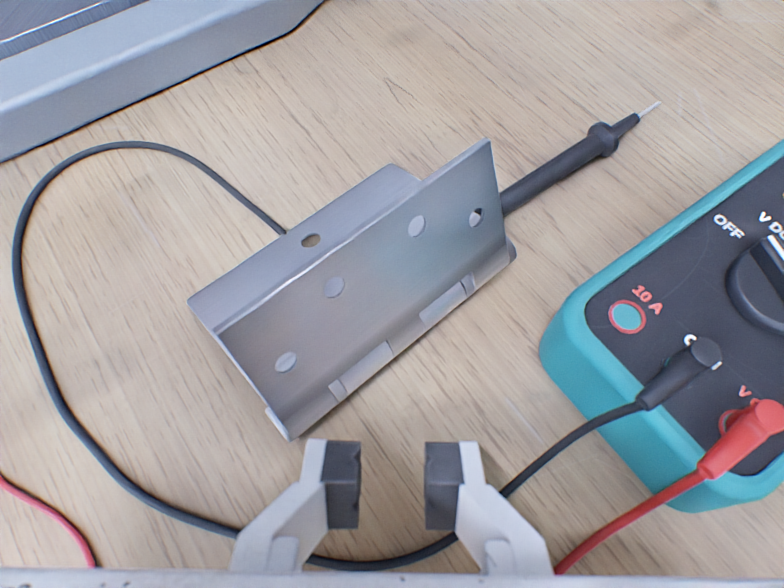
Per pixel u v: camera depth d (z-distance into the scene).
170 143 0.276
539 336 0.231
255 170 0.269
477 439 0.211
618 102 0.292
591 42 0.313
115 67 0.265
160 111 0.285
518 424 0.214
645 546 0.195
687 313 0.193
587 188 0.266
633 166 0.272
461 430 0.212
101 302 0.235
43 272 0.242
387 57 0.305
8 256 0.245
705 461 0.156
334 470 0.143
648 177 0.269
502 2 0.328
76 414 0.214
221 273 0.242
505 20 0.320
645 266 0.202
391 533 0.196
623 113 0.288
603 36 0.315
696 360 0.167
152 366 0.223
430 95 0.293
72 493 0.200
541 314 0.235
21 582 0.106
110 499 0.200
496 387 0.220
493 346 0.228
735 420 0.169
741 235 0.209
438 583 0.107
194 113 0.285
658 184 0.267
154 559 0.191
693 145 0.279
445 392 0.219
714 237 0.208
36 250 0.247
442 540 0.192
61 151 0.273
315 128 0.281
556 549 0.194
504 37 0.314
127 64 0.267
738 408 0.178
